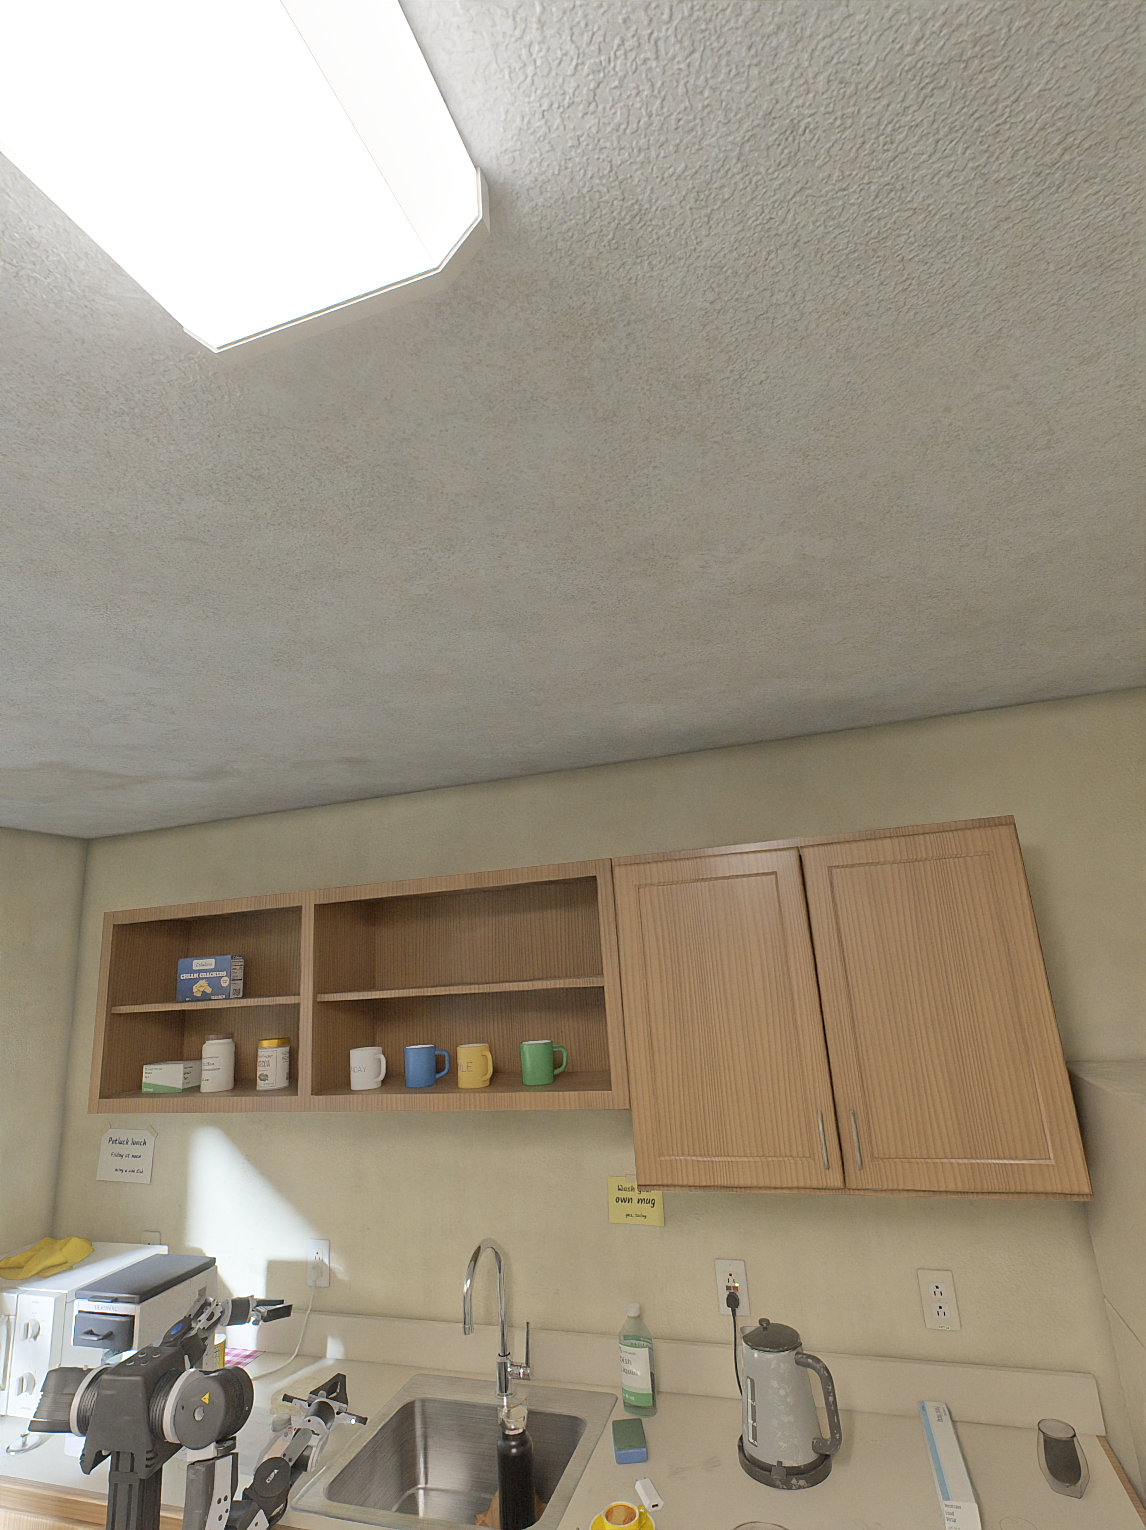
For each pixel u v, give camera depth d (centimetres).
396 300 54.7
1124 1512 133.1
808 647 143.6
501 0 44.5
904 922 156.3
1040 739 185.7
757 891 166.7
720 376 74.7
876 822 193.4
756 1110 157.5
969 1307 166.3
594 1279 191.3
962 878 154.7
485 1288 199.1
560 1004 208.2
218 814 249.8
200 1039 242.0
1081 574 121.4
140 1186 238.3
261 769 200.8
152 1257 196.6
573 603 119.8
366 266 52.3
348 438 79.8
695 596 120.2
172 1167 236.1
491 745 193.0
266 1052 208.9
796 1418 148.4
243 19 38.6
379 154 45.5
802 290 65.5
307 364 69.9
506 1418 155.4
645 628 130.6
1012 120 53.0
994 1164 142.2
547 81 48.8
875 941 157.3
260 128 43.5
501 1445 154.4
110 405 73.2
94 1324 173.8
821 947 159.6
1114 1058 167.7
